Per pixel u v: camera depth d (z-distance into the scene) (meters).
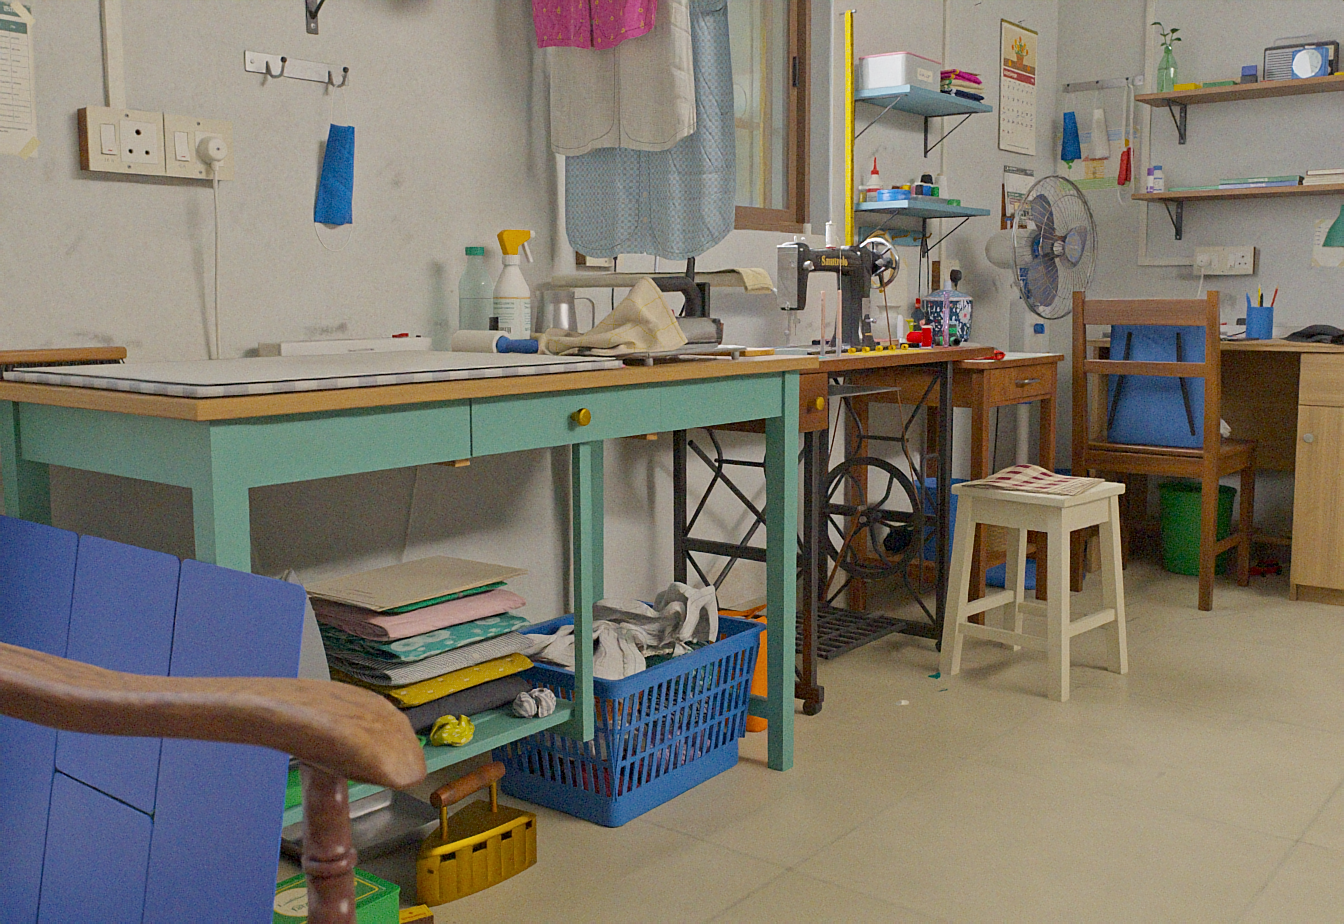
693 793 2.290
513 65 2.508
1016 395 3.458
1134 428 3.746
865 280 3.056
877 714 2.717
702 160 2.373
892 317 3.493
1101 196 4.492
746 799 2.263
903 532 3.634
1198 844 2.074
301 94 2.138
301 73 2.131
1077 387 3.746
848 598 3.638
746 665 2.383
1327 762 2.434
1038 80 4.439
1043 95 4.479
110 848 1.518
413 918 1.803
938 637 3.179
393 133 2.292
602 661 2.172
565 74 2.478
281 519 2.161
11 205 1.785
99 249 1.887
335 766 0.721
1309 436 3.601
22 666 0.894
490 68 2.462
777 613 2.365
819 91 3.442
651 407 2.023
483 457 2.513
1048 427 3.661
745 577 3.244
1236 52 4.174
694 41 2.359
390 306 2.311
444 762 1.791
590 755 2.213
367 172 2.253
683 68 2.293
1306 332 3.691
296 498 2.182
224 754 1.389
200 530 1.450
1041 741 2.552
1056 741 2.551
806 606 2.689
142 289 1.942
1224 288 4.262
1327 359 3.576
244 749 1.368
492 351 2.195
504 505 2.567
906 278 3.795
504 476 2.561
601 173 2.522
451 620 1.916
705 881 1.947
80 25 1.843
